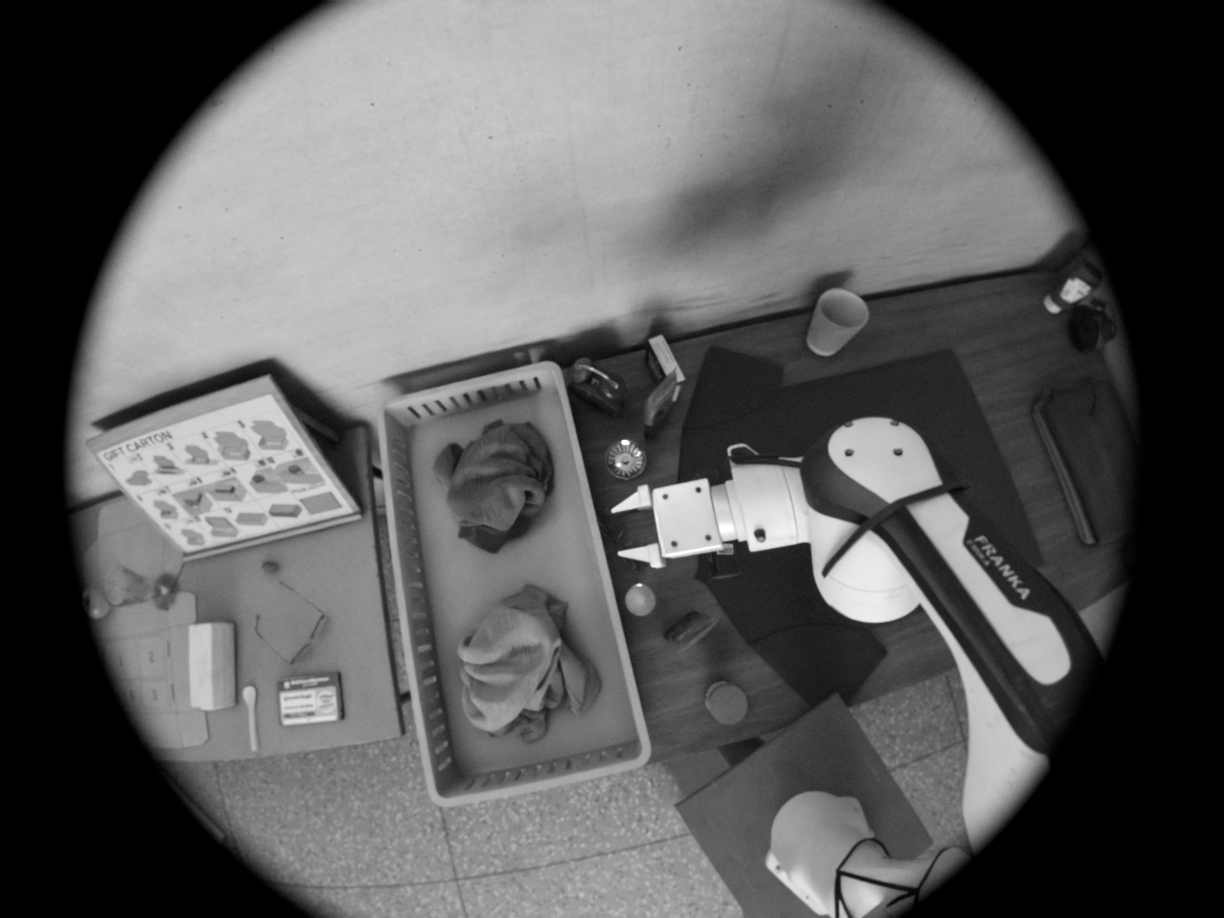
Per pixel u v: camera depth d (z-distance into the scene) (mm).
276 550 950
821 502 326
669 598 856
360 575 929
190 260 522
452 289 721
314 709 845
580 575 868
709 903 1335
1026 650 206
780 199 693
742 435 934
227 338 677
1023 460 899
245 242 530
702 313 960
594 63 443
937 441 914
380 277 657
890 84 516
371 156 479
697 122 538
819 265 885
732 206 689
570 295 807
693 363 988
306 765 1497
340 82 393
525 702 713
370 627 899
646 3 392
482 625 766
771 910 674
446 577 877
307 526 939
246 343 701
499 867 1392
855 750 743
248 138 411
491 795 680
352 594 919
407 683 1571
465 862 1399
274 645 893
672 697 808
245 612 914
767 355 987
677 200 656
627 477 891
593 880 1373
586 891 1363
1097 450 860
